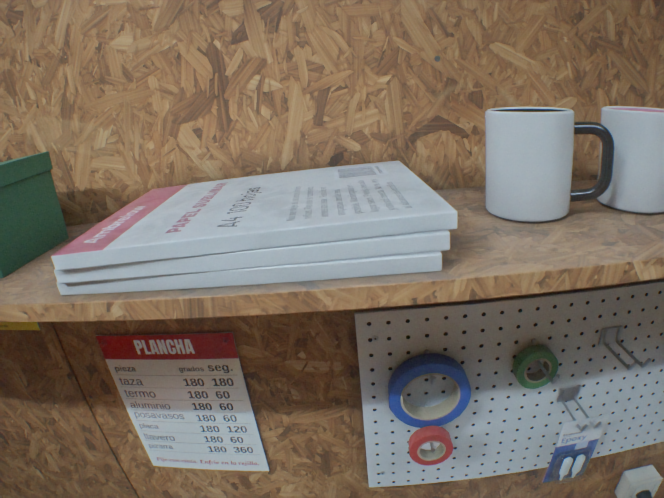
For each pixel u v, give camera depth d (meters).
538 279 0.262
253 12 0.422
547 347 0.522
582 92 0.432
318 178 0.418
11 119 0.472
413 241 0.274
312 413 0.623
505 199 0.349
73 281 0.289
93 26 0.428
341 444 0.646
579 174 0.468
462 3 0.407
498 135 0.336
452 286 0.266
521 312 0.516
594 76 0.424
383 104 0.453
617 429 0.595
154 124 0.472
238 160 0.484
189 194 0.417
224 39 0.433
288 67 0.443
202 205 0.363
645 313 0.510
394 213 0.280
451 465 0.627
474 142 0.463
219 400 0.617
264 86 0.452
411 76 0.440
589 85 0.428
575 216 0.350
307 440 0.646
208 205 0.360
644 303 0.504
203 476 0.700
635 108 0.362
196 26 0.428
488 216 0.373
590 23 0.401
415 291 0.269
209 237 0.274
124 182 0.500
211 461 0.674
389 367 0.555
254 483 0.697
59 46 0.437
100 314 0.289
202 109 0.463
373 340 0.540
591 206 0.372
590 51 0.414
